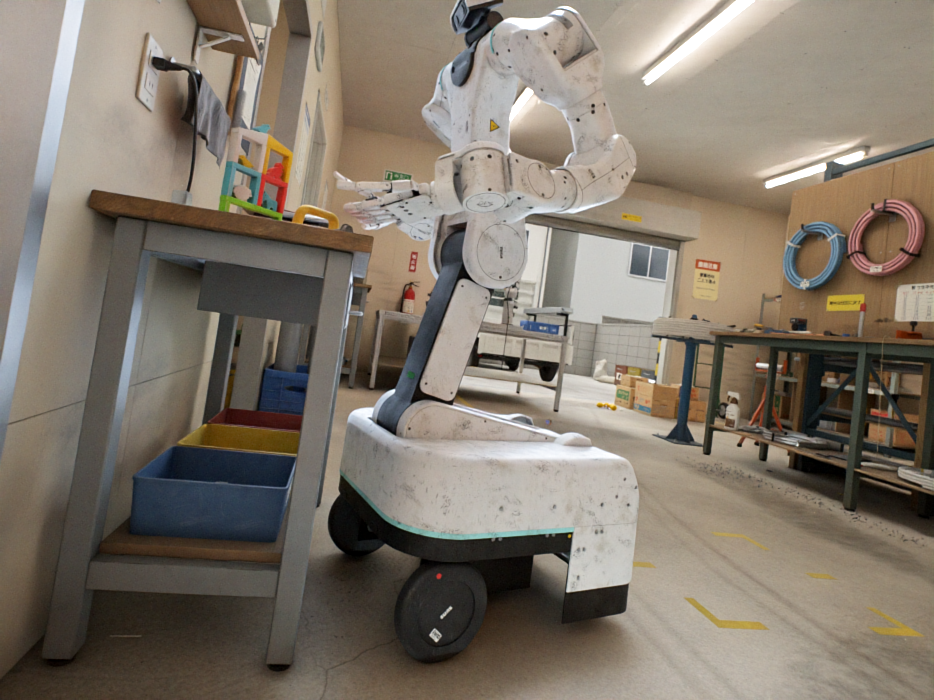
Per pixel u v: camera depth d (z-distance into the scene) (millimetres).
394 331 6238
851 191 3495
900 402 5427
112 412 867
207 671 882
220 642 961
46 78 697
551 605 1268
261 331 2719
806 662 1173
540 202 893
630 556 1190
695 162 5839
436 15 3773
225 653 933
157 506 934
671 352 6812
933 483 2319
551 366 8233
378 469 1089
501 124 1244
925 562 1999
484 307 1233
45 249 754
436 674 956
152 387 1257
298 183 3187
